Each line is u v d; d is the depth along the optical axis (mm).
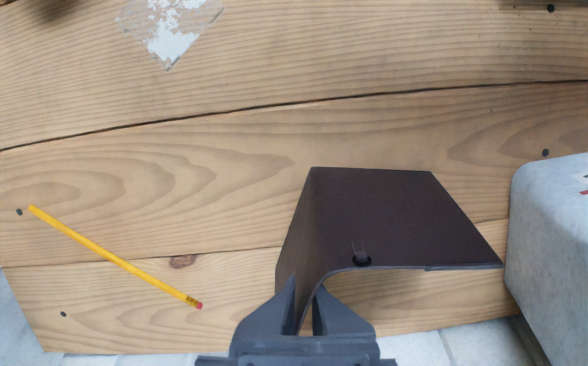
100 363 415
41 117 314
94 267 373
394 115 316
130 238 359
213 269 372
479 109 313
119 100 310
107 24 286
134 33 290
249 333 165
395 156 329
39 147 324
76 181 337
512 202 336
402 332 404
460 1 281
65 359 430
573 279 240
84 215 350
